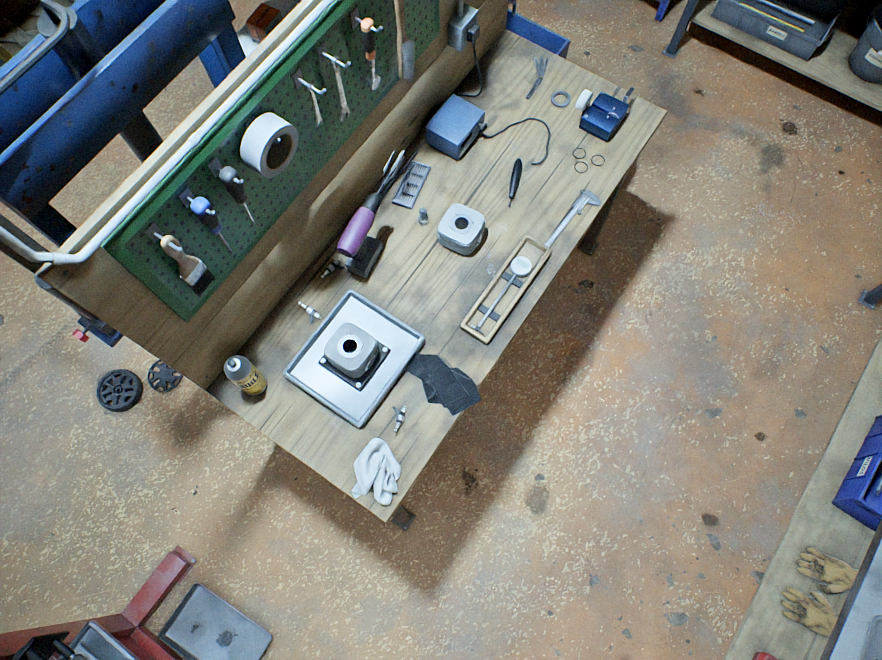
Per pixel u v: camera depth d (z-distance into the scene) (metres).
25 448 2.553
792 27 2.946
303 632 2.311
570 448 2.522
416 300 1.772
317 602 2.344
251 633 2.309
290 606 2.341
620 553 2.386
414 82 1.747
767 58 3.160
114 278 1.157
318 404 1.676
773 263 2.781
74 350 2.692
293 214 1.580
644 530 2.413
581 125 1.942
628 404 2.578
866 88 2.846
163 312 1.341
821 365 2.622
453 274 1.797
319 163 1.519
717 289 2.743
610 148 1.932
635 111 1.977
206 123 1.121
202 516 2.454
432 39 1.664
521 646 2.285
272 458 2.525
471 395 1.675
